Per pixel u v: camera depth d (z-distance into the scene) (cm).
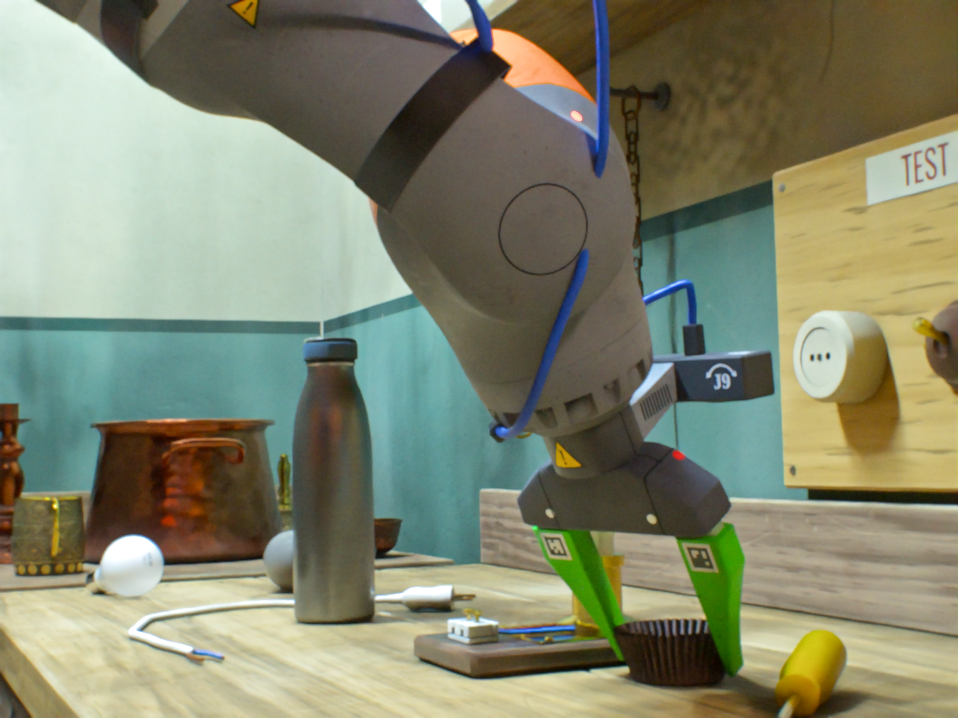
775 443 118.0
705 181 128.1
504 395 72.0
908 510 100.2
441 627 108.4
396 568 173.1
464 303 66.1
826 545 108.6
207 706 76.3
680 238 131.9
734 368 77.2
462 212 62.5
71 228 218.4
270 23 61.2
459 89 61.4
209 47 62.1
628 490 74.7
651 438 136.5
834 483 107.2
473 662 83.0
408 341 197.3
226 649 98.8
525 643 86.3
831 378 102.1
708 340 127.4
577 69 147.2
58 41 219.6
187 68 63.1
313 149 63.1
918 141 98.8
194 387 224.6
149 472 181.0
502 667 83.5
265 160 232.1
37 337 215.1
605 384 71.2
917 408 98.8
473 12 60.8
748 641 96.3
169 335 223.5
